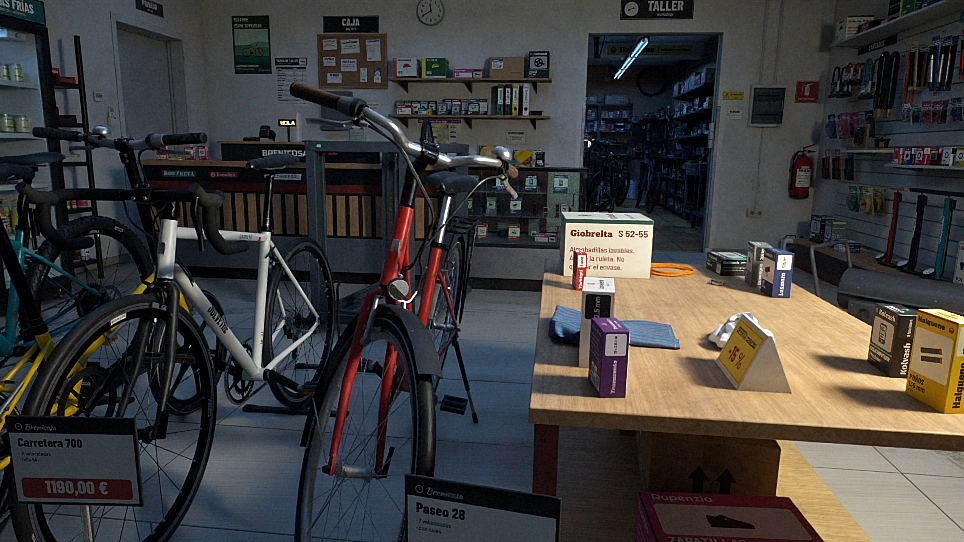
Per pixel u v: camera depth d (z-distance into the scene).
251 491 1.850
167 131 6.300
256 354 2.056
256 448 2.116
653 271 2.119
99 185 5.176
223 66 6.620
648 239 1.977
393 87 6.444
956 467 2.059
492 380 2.777
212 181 4.662
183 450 2.096
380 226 4.560
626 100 13.862
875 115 4.674
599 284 1.186
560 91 6.250
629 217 2.052
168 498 1.806
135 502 0.740
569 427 1.905
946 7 3.862
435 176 2.079
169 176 4.695
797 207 6.181
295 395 2.375
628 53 10.591
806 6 5.839
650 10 6.007
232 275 4.837
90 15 5.007
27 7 3.711
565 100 6.260
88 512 0.752
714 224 6.308
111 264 5.340
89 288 2.418
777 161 6.124
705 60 10.924
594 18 6.084
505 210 6.119
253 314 3.819
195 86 6.488
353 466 1.324
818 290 2.909
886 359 1.146
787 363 1.202
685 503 1.286
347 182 4.537
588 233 1.986
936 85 3.928
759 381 1.052
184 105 6.338
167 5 5.979
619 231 1.979
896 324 1.116
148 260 2.828
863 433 0.922
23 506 1.154
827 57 5.898
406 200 1.446
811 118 6.014
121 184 5.437
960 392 0.971
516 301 4.253
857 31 5.010
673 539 1.165
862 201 4.846
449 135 6.464
